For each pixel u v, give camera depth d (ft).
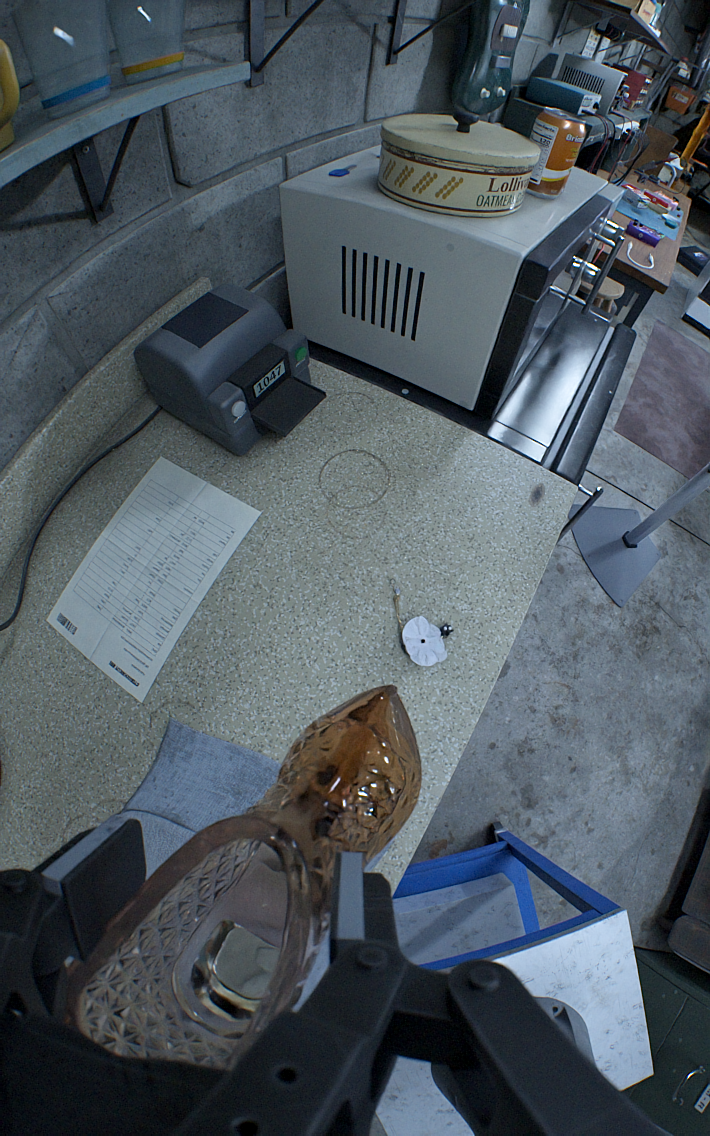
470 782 3.991
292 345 1.334
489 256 1.235
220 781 1.111
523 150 1.065
